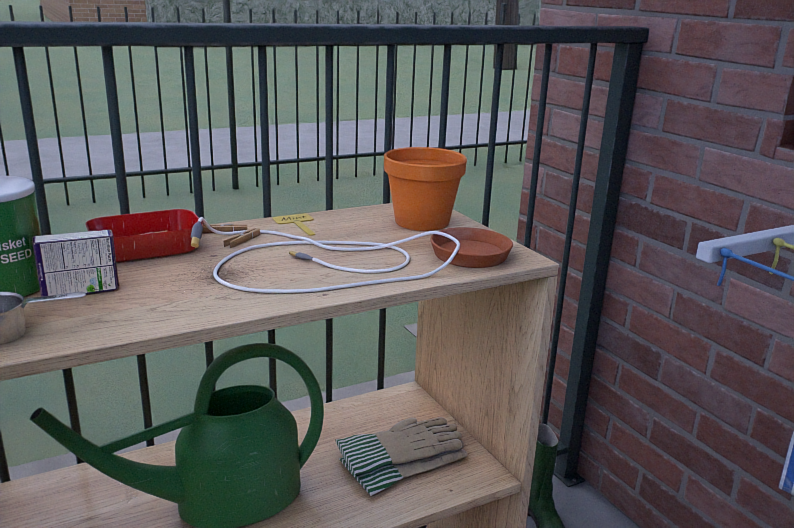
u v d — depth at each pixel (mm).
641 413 1622
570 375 1751
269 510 1062
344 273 970
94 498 1097
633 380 1631
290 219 1172
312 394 1091
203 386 1001
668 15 1405
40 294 873
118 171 1078
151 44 1022
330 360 1378
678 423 1532
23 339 766
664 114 1448
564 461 1822
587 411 1786
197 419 1014
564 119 1705
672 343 1512
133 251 974
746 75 1273
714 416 1447
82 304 851
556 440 1640
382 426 1301
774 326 1296
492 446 1231
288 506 1095
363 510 1093
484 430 1246
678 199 1444
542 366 1090
